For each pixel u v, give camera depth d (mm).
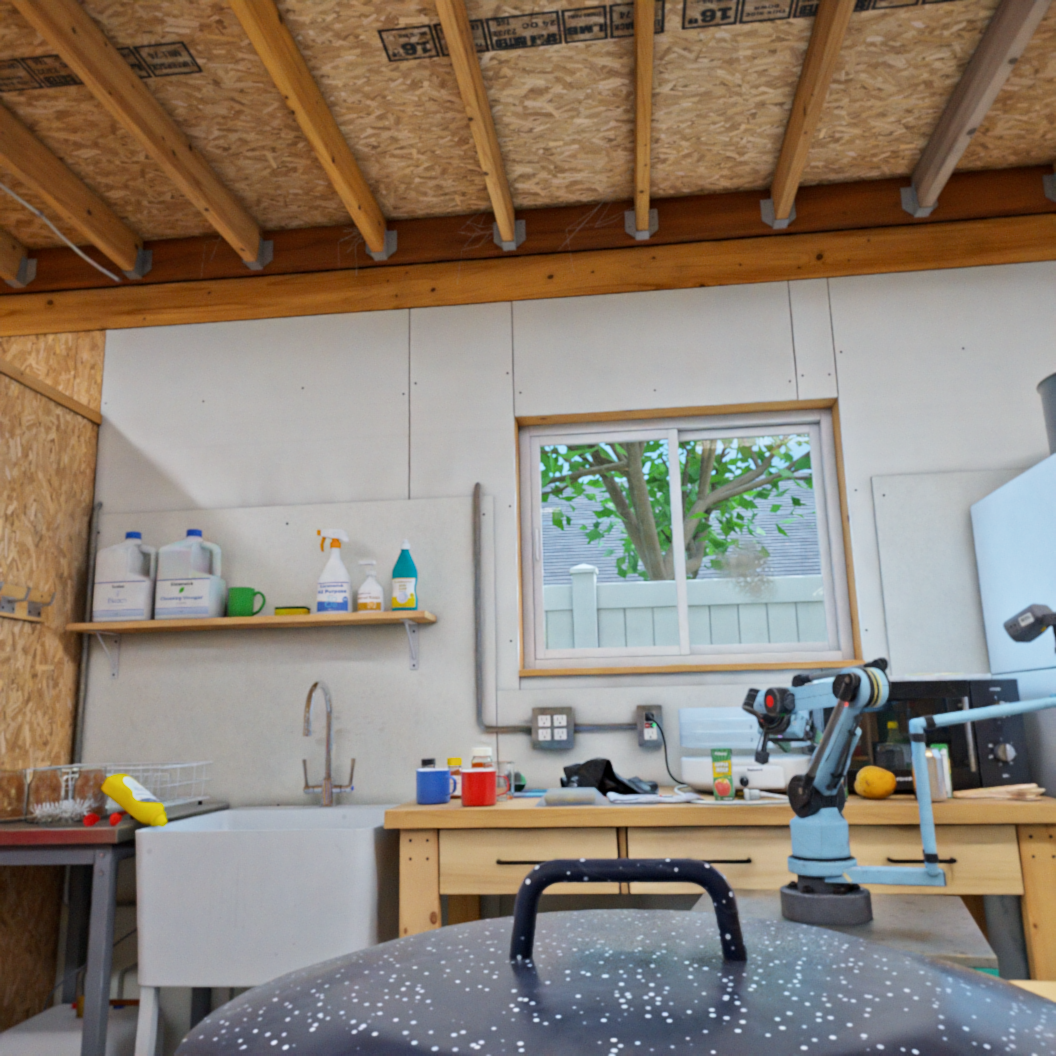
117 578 2852
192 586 2819
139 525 3040
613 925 458
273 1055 322
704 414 3011
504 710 2782
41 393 2831
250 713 2871
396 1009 340
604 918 479
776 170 2856
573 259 3063
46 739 2791
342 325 3112
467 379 3021
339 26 2251
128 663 2950
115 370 3177
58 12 2079
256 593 2853
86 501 3050
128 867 2820
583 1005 333
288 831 2164
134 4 2172
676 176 2907
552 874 398
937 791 2046
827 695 1737
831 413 2973
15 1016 2608
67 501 2948
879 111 2618
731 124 2658
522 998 343
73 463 2989
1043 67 2459
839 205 2944
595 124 2643
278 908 2141
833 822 1690
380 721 2819
